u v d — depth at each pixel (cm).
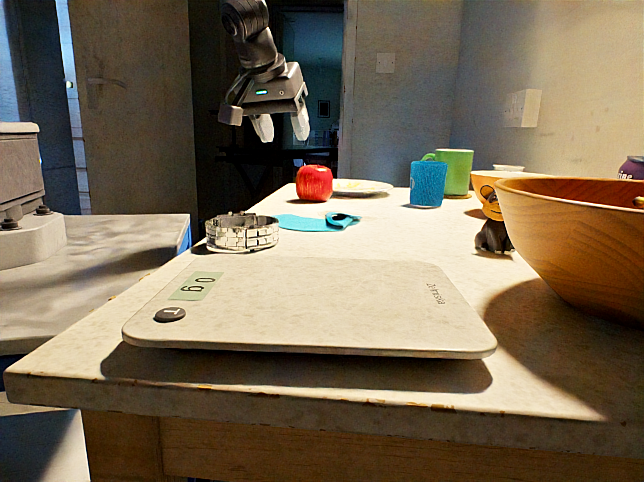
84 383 22.7
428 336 24.6
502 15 132.5
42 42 165.2
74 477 69.4
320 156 364.6
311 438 26.2
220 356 25.1
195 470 27.6
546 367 25.1
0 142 53.0
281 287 31.5
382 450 25.9
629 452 20.8
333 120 1041.6
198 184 368.6
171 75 189.5
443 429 21.4
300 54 840.3
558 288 33.0
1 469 70.5
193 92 348.9
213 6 330.7
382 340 23.9
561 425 20.8
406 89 199.8
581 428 20.7
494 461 25.4
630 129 65.5
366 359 25.3
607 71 72.7
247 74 60.1
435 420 21.3
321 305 28.4
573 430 20.8
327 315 26.9
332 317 26.7
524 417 20.9
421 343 23.7
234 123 57.3
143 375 23.0
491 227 49.6
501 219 49.2
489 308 33.5
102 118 148.4
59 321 39.0
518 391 22.6
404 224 63.7
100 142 148.3
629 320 29.6
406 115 202.8
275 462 26.9
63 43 132.9
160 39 179.1
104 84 148.0
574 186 44.0
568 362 25.7
